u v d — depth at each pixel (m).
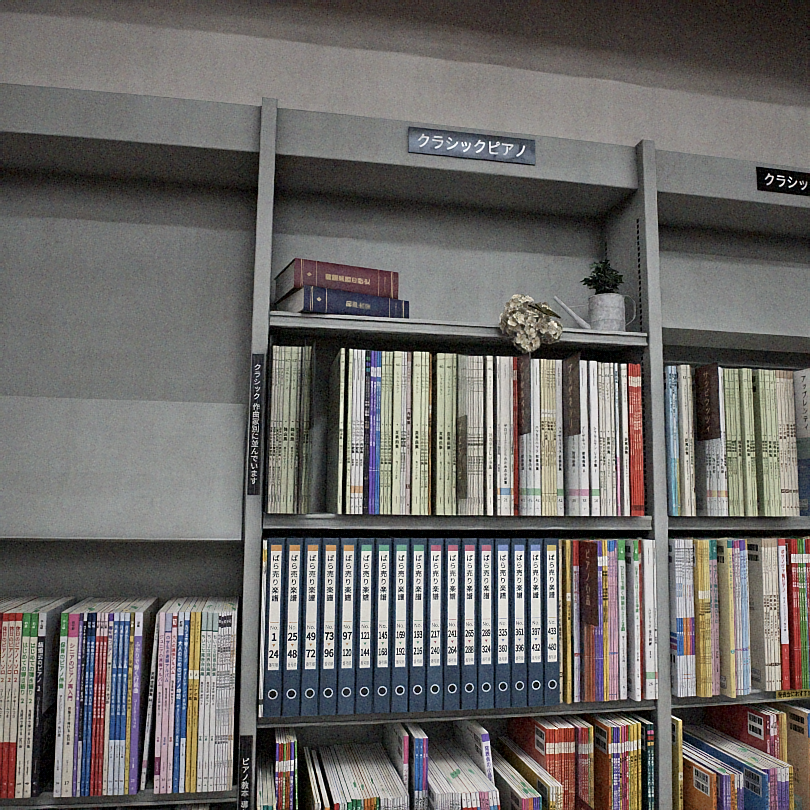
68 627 1.288
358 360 1.441
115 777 1.274
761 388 1.586
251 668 1.354
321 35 1.780
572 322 1.787
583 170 1.629
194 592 1.555
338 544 1.380
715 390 1.506
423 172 1.584
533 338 1.512
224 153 1.503
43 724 1.276
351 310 1.485
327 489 1.593
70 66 1.658
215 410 1.483
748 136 1.976
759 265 1.878
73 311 1.575
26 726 1.257
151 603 1.431
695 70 1.969
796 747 1.552
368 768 1.424
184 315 1.618
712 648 1.506
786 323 1.829
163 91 1.692
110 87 1.670
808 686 1.537
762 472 1.567
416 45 1.824
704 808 1.414
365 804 1.272
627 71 1.928
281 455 1.394
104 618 1.302
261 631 1.337
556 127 1.869
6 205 1.574
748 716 1.574
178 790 1.291
